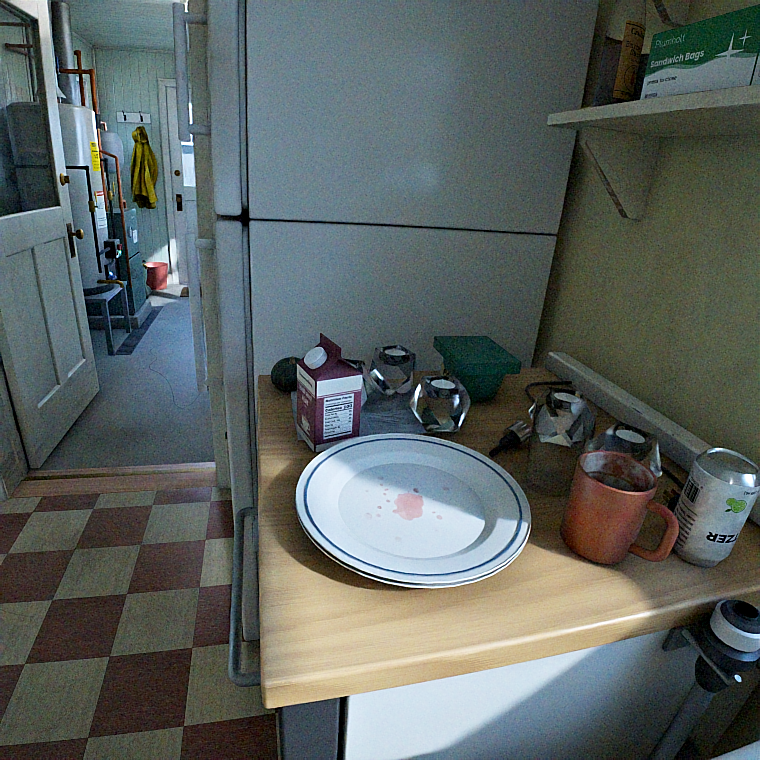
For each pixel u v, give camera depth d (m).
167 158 4.831
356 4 0.784
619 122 0.690
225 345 0.976
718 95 0.493
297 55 0.797
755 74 0.465
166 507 1.897
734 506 0.457
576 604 0.444
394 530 0.508
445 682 0.411
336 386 0.631
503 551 0.468
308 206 0.903
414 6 0.804
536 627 0.418
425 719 0.430
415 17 0.812
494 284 1.056
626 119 0.655
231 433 1.058
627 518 0.465
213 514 1.883
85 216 3.006
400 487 0.580
